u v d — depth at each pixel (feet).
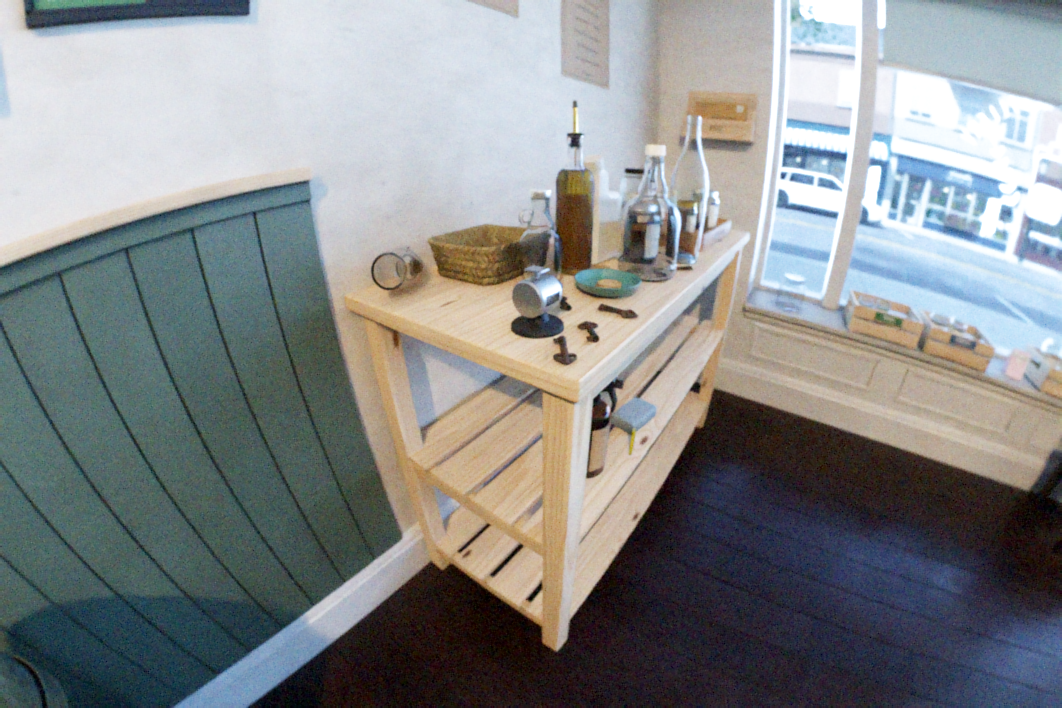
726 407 5.389
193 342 1.419
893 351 3.941
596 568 2.821
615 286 1.929
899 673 1.820
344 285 2.059
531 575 2.778
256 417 1.766
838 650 2.177
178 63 0.997
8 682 0.390
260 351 1.714
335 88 1.622
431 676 2.324
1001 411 3.147
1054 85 1.854
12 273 0.693
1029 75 2.026
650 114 4.569
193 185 1.255
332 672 2.237
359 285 2.141
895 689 1.720
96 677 0.973
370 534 2.642
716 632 2.567
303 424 2.017
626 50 3.682
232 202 1.390
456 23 2.014
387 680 2.253
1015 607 1.827
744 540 3.365
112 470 1.153
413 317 1.735
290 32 1.317
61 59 0.620
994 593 2.051
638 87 4.124
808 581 2.831
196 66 1.063
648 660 2.428
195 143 1.197
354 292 2.086
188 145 1.176
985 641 1.712
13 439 0.760
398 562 2.936
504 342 1.500
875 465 4.020
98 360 1.060
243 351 1.638
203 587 1.584
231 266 1.488
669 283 2.155
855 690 1.836
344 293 2.074
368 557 2.672
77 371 0.987
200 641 1.556
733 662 2.309
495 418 2.959
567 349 1.400
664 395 3.160
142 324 1.203
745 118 4.041
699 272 2.375
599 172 2.186
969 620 1.946
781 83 4.244
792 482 3.979
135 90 0.904
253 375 1.709
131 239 1.072
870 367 4.283
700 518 3.675
